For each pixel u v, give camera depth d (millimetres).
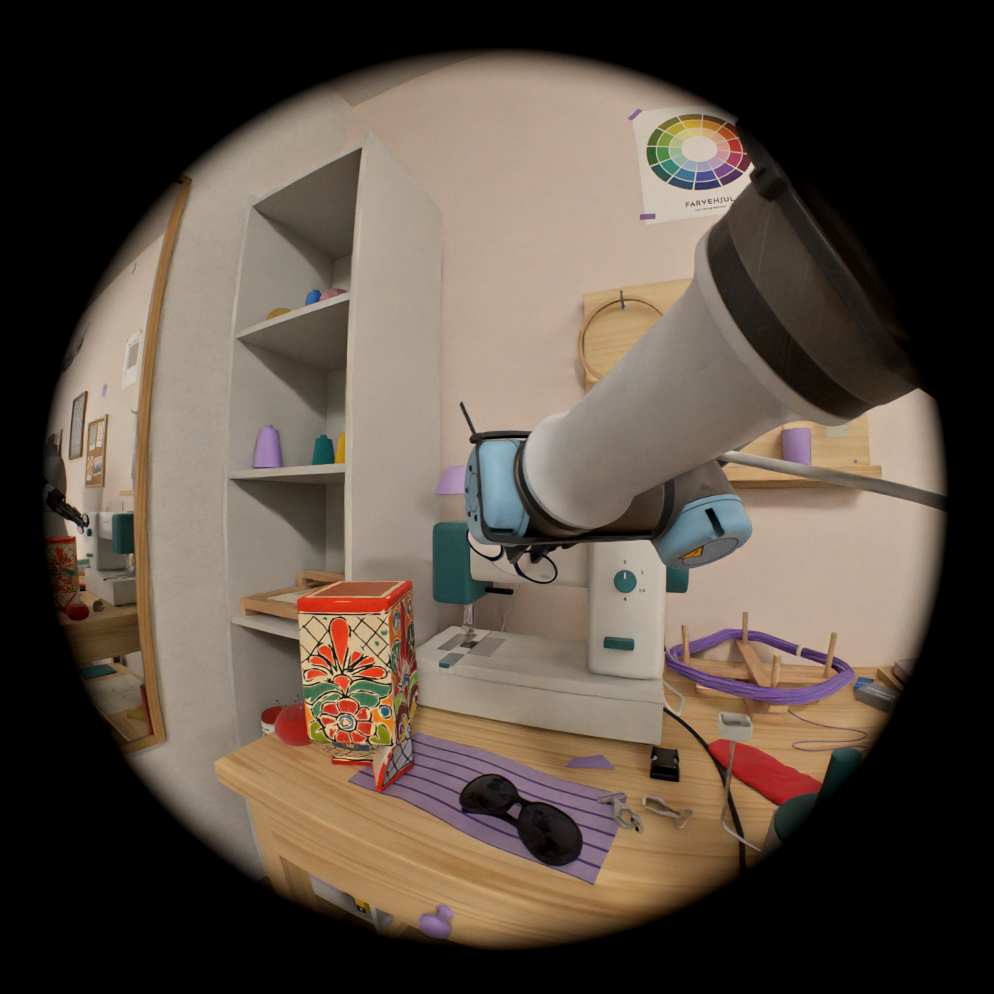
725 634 750
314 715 411
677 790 407
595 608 542
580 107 908
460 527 627
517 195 978
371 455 793
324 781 426
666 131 823
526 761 478
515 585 969
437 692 602
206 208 818
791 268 65
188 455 834
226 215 872
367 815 376
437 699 602
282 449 1046
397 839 345
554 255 938
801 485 715
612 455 142
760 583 761
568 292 924
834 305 62
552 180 940
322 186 875
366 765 457
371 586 470
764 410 94
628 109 858
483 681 577
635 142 855
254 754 465
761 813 349
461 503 1031
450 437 1046
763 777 398
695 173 802
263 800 397
